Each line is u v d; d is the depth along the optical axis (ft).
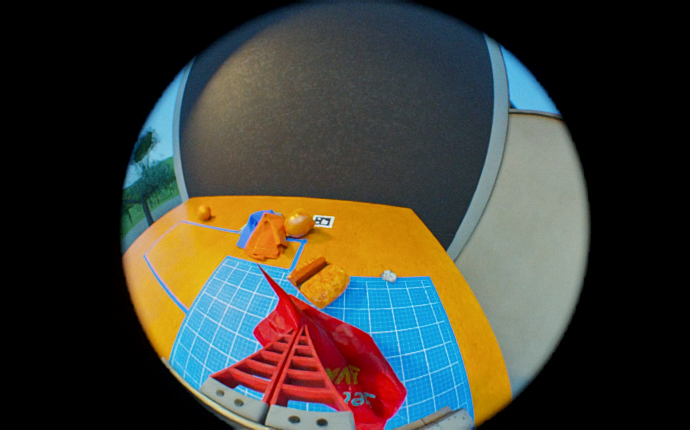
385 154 2.116
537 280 0.867
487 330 0.511
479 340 0.467
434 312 0.731
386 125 1.820
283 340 0.220
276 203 1.998
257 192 2.394
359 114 1.716
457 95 1.270
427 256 1.290
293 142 1.925
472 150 1.900
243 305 0.590
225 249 0.953
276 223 1.224
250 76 0.928
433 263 1.200
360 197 2.575
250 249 0.978
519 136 1.077
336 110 1.663
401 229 1.725
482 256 2.701
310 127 1.804
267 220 1.238
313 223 1.281
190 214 1.319
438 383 0.299
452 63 0.795
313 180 2.353
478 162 2.027
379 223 1.792
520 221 1.548
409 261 1.205
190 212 1.373
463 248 3.535
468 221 2.927
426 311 0.743
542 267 0.812
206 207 1.215
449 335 0.561
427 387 0.295
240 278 0.751
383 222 1.832
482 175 2.186
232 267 0.806
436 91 1.325
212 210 1.553
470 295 0.837
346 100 1.564
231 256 0.896
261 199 2.101
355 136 1.938
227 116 1.323
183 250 0.708
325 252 1.190
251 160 1.997
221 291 0.598
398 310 0.758
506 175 1.848
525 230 1.398
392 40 0.707
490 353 0.339
